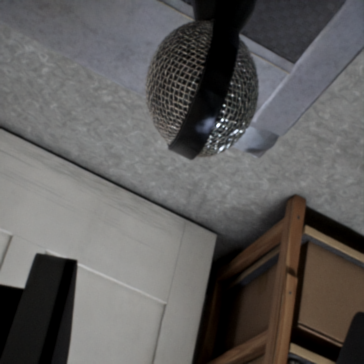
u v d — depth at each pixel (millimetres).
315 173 1501
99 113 1530
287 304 1447
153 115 189
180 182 1683
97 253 1668
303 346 1559
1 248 1584
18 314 88
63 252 1631
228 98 181
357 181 1484
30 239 1608
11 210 1615
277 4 308
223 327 1939
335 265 1571
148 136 1554
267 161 1511
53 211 1660
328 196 1562
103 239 1689
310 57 327
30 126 1653
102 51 366
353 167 1446
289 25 316
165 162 1626
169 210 1816
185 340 1683
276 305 1468
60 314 90
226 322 1896
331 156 1435
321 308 1508
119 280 1667
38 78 1482
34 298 91
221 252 1940
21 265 1576
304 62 331
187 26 186
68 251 1638
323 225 1672
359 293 1570
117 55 365
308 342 1531
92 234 1681
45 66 1440
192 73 178
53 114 1583
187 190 1706
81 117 1562
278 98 358
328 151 1424
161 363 1633
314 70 333
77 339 1581
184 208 1786
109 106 1498
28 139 1706
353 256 1579
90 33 357
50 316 89
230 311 1896
